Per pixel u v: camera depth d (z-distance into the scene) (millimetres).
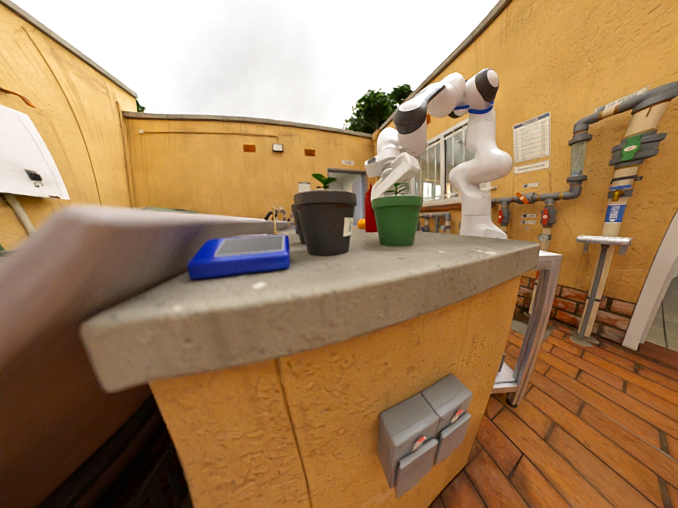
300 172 3066
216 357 93
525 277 1179
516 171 1177
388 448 160
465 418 186
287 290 112
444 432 173
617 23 694
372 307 132
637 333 682
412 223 270
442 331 206
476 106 517
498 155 463
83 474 155
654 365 630
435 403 187
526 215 1146
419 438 159
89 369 90
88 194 1545
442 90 419
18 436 83
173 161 2273
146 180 2155
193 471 110
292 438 144
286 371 132
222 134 2494
